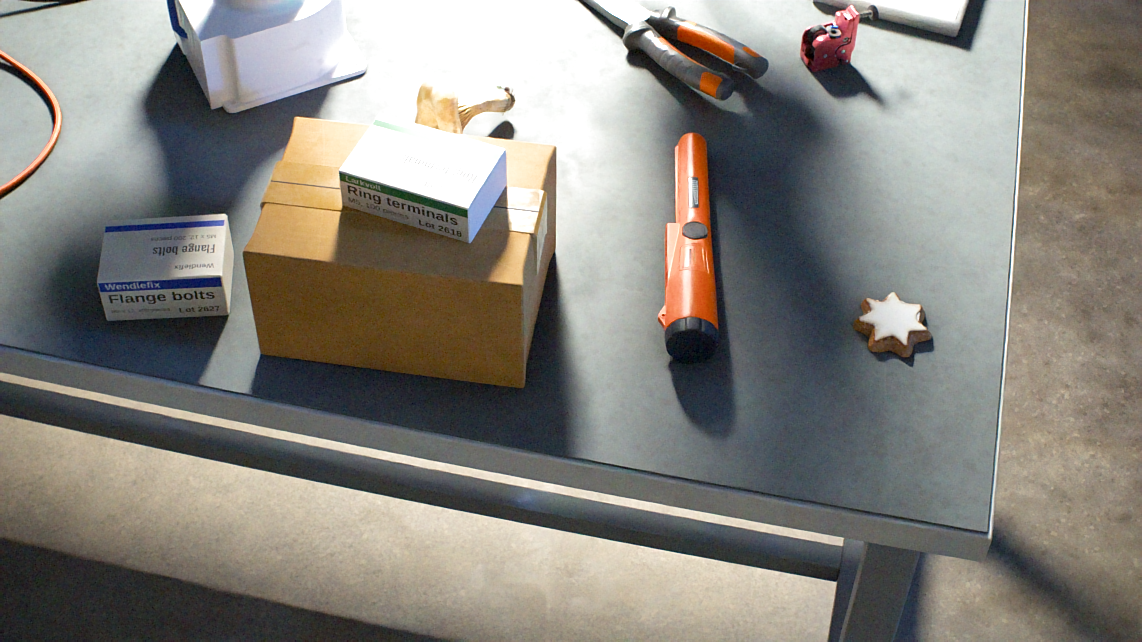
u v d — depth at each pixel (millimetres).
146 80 1484
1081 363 2317
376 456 2191
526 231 1214
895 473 1217
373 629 2021
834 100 1481
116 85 1479
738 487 1207
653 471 1215
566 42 1525
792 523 1217
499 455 1233
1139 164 2587
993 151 1444
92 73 1490
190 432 1970
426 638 2015
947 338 1303
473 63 1504
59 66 1496
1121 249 2464
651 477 1214
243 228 1365
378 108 1463
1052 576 2085
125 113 1455
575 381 1268
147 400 1281
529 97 1475
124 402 2239
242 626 2018
